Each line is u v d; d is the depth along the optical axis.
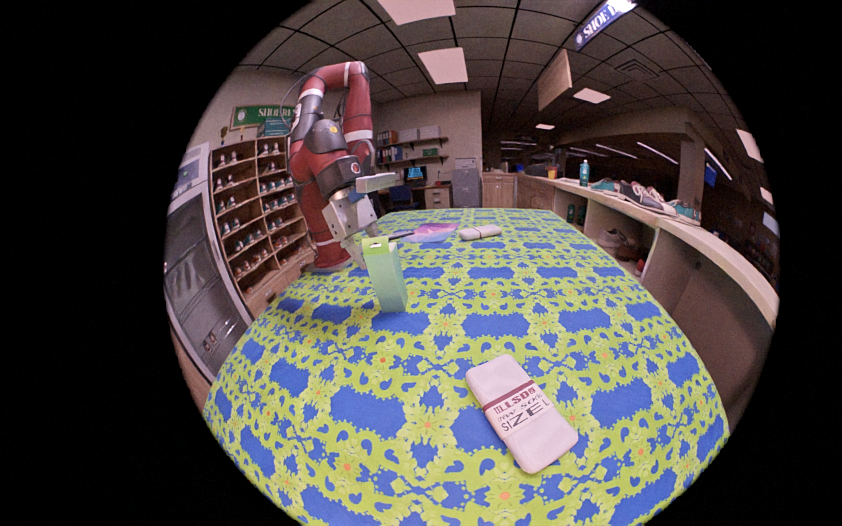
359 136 0.439
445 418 0.217
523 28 0.770
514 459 0.156
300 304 0.422
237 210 0.692
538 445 0.151
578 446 0.153
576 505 0.066
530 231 0.916
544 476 0.125
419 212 1.355
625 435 0.139
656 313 0.352
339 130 0.260
